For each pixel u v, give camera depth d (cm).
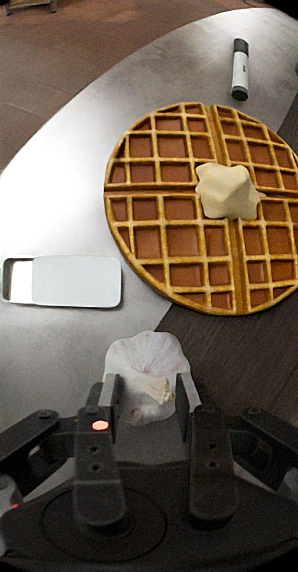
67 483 6.5
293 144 22.2
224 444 7.5
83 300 18.5
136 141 19.8
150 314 20.0
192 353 19.7
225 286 18.5
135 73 21.7
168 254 18.8
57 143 20.5
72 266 18.7
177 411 13.9
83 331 19.5
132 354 15.6
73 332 19.5
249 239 19.5
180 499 5.8
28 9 123.1
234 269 19.3
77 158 20.5
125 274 20.1
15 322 19.1
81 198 20.3
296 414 20.0
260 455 9.4
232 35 24.0
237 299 19.1
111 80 21.4
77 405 19.0
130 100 21.4
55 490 6.1
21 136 111.7
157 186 19.1
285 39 25.8
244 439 9.5
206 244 19.2
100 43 120.6
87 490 5.4
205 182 18.4
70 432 9.7
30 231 19.8
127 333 19.8
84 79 116.9
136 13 127.1
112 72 21.5
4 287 18.6
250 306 18.4
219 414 10.1
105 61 119.1
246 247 19.4
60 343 19.3
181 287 18.3
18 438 8.2
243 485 6.0
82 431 9.2
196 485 5.5
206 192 18.5
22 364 18.9
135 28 124.4
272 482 7.5
